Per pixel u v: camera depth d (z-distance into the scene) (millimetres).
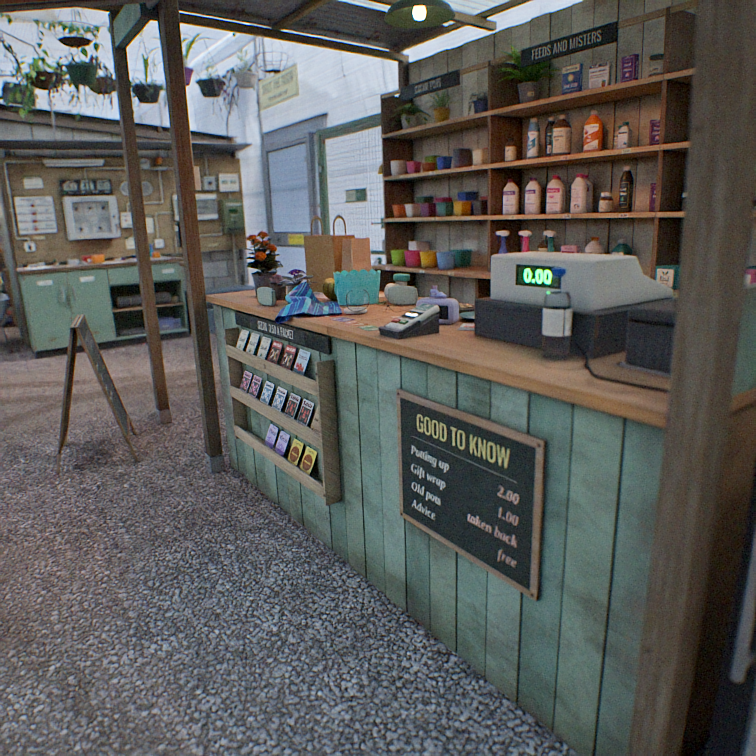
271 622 1947
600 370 1298
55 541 2484
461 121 3711
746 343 1075
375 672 1718
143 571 2263
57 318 6072
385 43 4305
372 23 3884
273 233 6937
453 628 1715
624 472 1147
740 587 988
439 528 1664
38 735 1514
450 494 1595
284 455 2509
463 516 1565
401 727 1523
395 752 1445
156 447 3528
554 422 1273
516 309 1558
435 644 1823
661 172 2714
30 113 6074
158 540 2482
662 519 986
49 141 5893
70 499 2886
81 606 2057
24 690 1665
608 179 3245
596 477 1203
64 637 1889
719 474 949
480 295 3736
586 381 1219
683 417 925
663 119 2658
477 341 1635
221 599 2075
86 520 2668
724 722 1050
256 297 2751
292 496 2531
